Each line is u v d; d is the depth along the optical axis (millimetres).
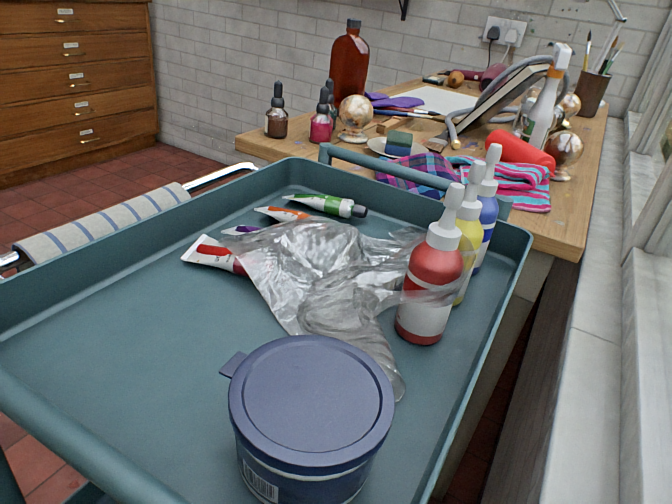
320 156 690
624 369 509
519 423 1021
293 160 700
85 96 2415
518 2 1752
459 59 1940
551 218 743
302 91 2370
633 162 1115
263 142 888
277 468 258
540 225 715
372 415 288
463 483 1202
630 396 455
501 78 1042
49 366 370
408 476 325
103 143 2606
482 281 556
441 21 1912
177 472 308
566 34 1721
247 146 897
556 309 1198
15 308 393
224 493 299
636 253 694
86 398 348
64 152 2422
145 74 2688
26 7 2032
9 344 384
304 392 297
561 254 688
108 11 2363
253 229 565
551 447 423
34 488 1061
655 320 547
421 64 2024
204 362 393
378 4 2006
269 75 2426
